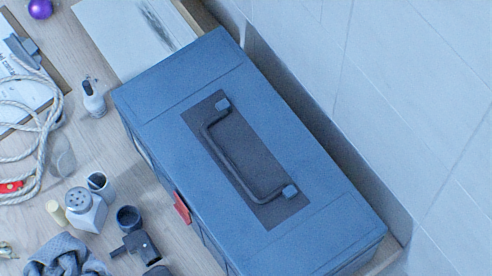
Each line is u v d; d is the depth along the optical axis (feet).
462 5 2.218
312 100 3.855
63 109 4.249
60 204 4.028
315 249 3.393
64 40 4.426
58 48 4.405
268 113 3.665
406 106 2.947
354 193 3.499
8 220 3.996
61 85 4.297
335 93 3.525
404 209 3.604
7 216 4.004
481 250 3.095
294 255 3.384
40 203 4.031
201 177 3.542
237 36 4.332
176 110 3.679
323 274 3.355
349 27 2.994
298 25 3.436
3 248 3.860
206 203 3.491
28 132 4.196
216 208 3.481
